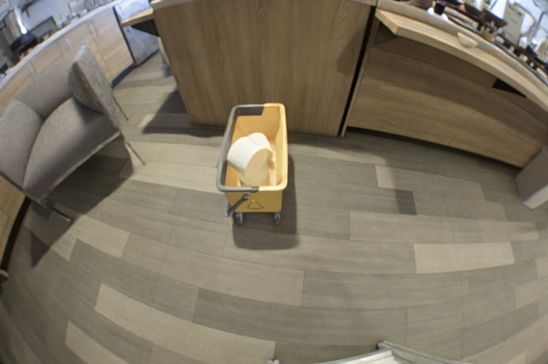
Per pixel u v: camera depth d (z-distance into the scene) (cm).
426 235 84.6
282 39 73.9
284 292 72.4
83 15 91.6
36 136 58.7
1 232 49.4
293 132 120.3
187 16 65.2
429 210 92.2
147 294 67.5
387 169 106.6
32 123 54.9
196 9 62.7
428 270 74.9
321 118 109.3
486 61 40.5
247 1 60.5
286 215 90.9
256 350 59.4
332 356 58.1
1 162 32.2
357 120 106.1
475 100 74.7
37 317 44.0
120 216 86.6
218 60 84.7
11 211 61.5
